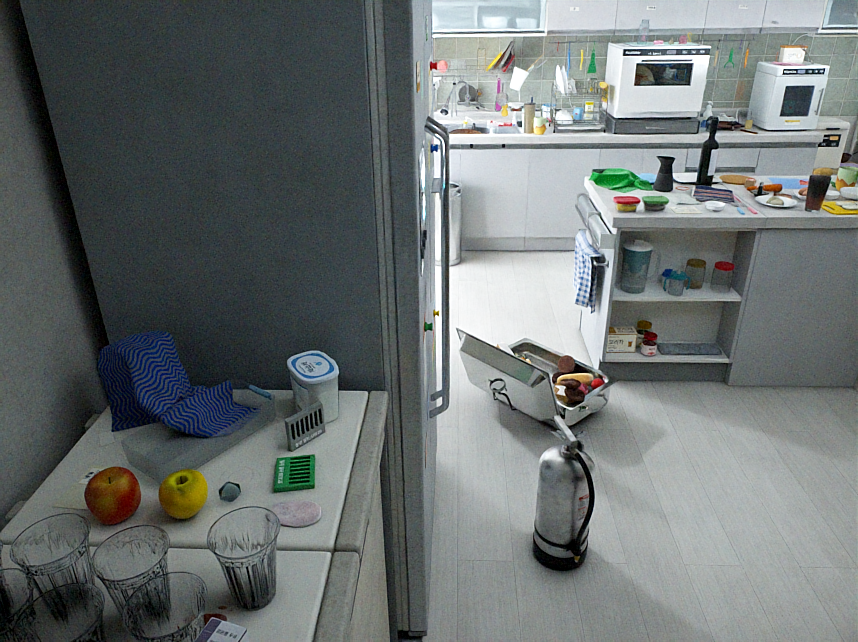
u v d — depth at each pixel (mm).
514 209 4659
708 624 1978
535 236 4742
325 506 1107
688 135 4369
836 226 2780
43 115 1305
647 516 2387
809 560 2194
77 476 1185
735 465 2637
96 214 1326
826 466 2625
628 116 4409
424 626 1825
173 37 1172
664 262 3093
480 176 4564
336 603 930
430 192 1828
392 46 1164
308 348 1444
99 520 1061
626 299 2994
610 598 2067
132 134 1251
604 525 2350
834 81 4850
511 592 2092
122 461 1222
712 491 2502
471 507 2441
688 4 4359
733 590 2088
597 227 2988
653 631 1958
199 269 1371
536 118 4394
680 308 3194
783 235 2827
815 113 4366
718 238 3031
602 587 2105
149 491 1147
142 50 1184
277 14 1149
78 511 1104
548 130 4579
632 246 2953
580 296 3189
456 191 4565
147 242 1348
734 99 4932
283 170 1271
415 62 1219
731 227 2800
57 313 1354
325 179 1275
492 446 2768
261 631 891
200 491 1061
